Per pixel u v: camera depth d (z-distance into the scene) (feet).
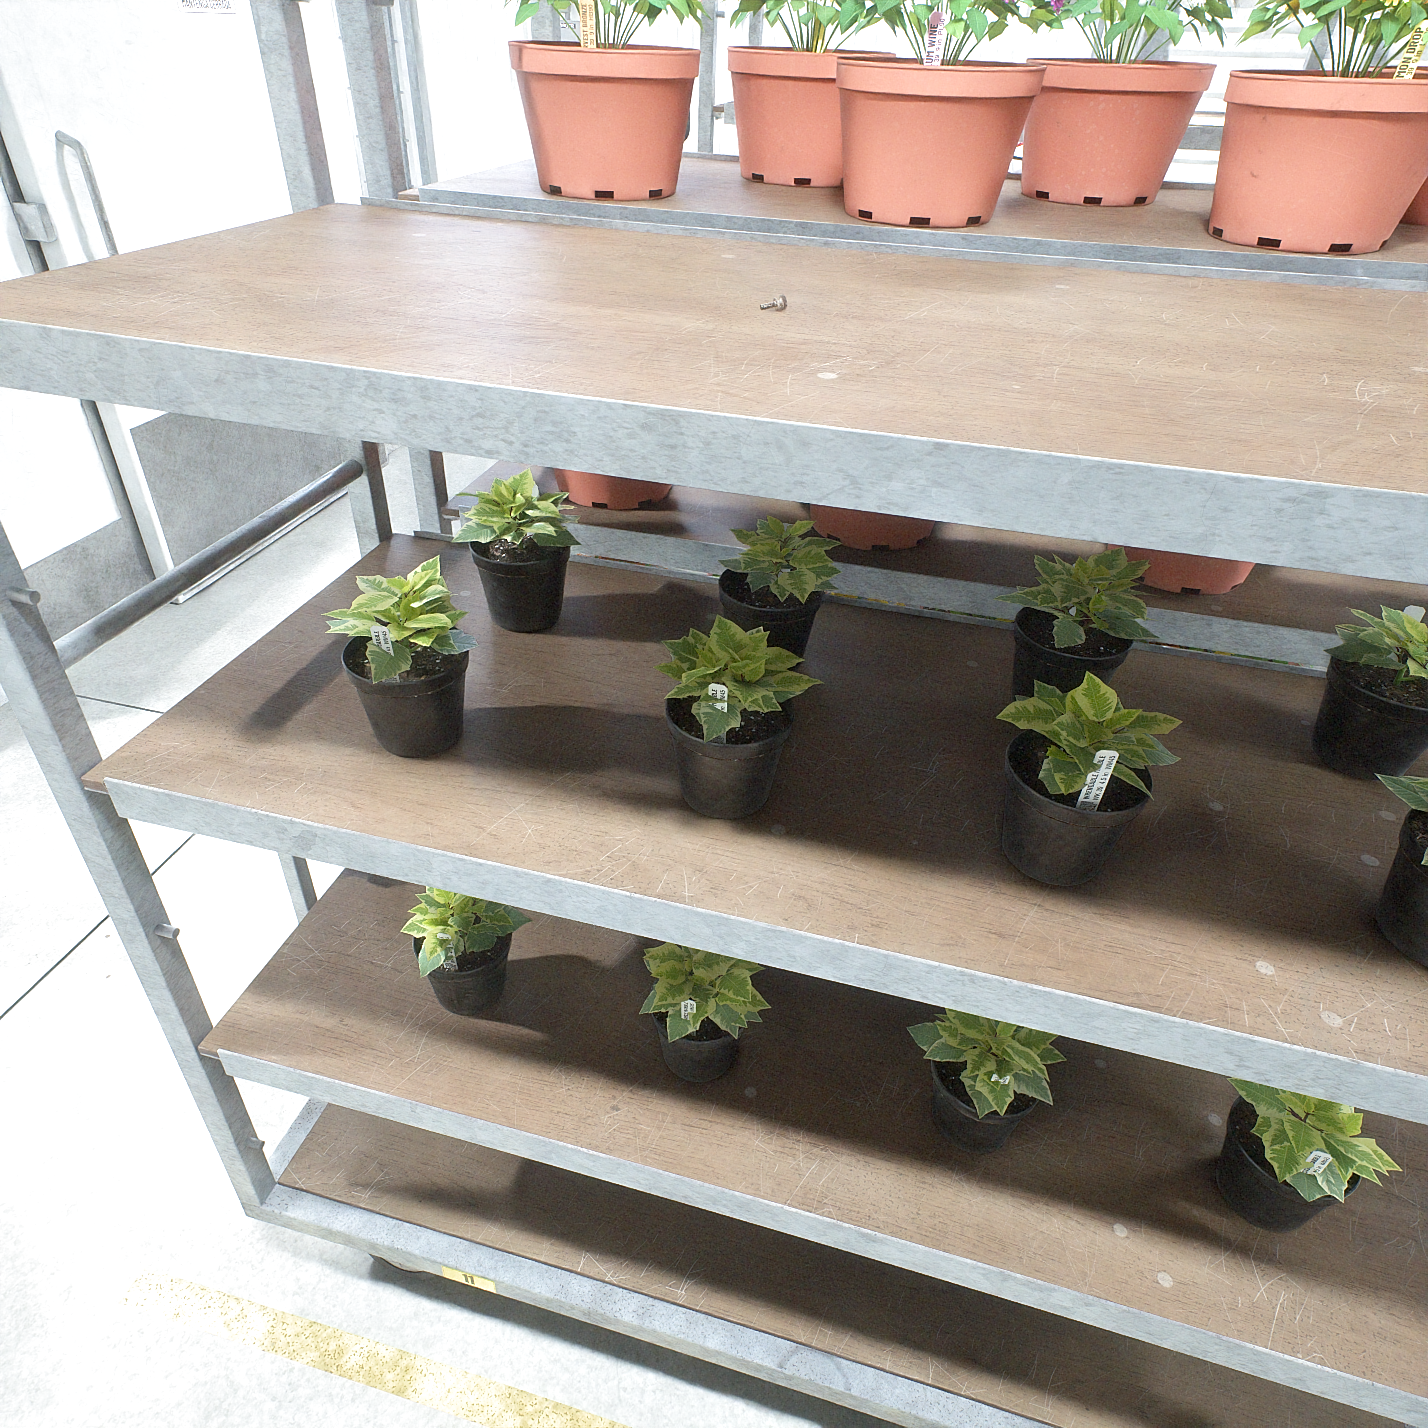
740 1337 3.983
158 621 9.598
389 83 3.692
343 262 2.786
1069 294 2.776
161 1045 5.735
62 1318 4.571
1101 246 3.307
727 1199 3.286
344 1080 3.584
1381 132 3.100
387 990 3.914
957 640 3.754
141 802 2.893
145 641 9.293
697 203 3.911
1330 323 2.566
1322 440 1.825
